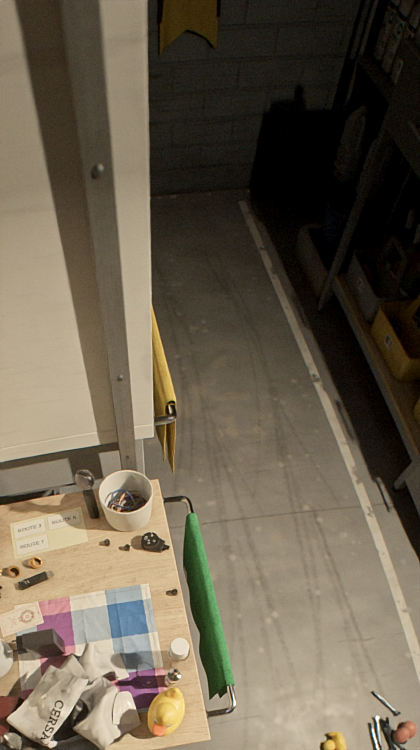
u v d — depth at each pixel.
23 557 0.744
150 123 1.844
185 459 1.718
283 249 2.047
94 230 0.379
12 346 0.503
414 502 1.553
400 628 1.549
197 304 1.941
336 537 1.634
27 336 0.494
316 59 1.681
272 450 1.729
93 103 0.288
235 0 1.483
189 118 1.843
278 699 1.492
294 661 1.522
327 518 1.654
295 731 1.467
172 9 1.473
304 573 1.599
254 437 1.745
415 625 1.552
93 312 0.478
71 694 0.598
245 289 1.968
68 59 0.263
